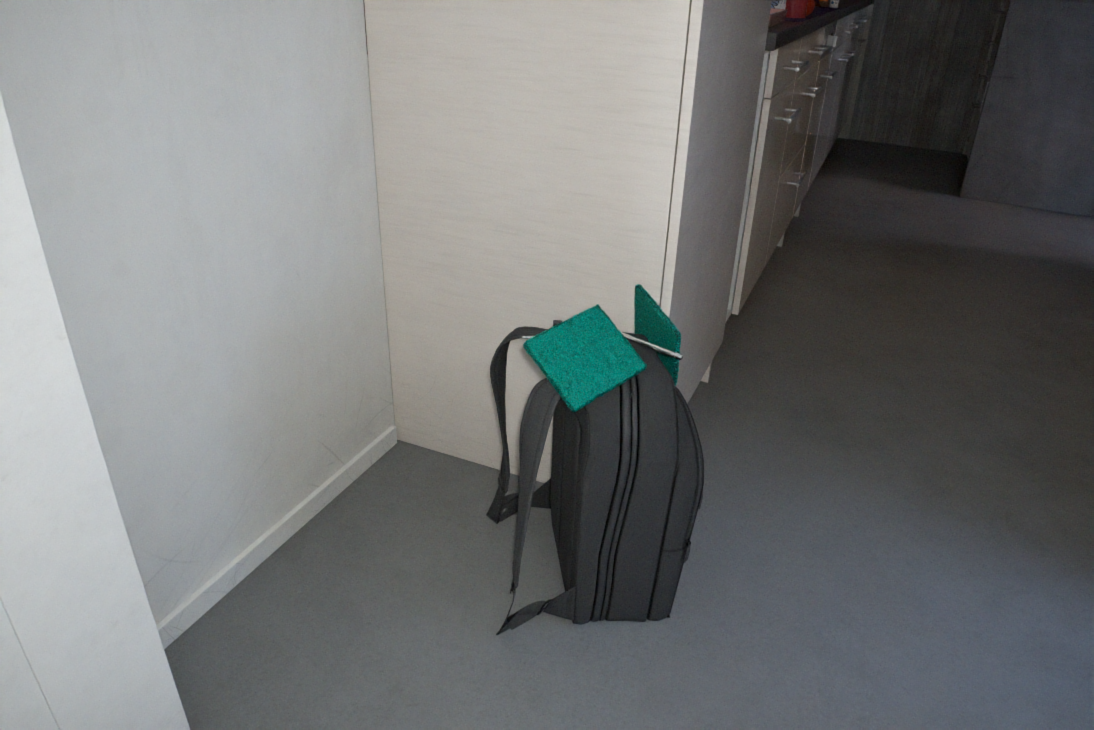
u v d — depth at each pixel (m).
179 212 1.066
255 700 1.127
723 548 1.457
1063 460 1.744
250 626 1.253
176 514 1.184
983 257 2.993
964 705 1.148
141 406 1.078
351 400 1.558
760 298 2.547
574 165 1.290
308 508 1.482
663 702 1.147
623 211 1.289
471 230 1.429
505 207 1.379
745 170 1.736
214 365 1.192
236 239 1.176
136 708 0.821
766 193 2.138
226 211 1.145
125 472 1.076
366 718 1.108
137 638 0.807
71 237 0.923
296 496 1.458
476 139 1.344
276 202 1.238
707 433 1.811
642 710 1.134
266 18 1.129
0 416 0.611
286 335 1.332
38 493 0.659
